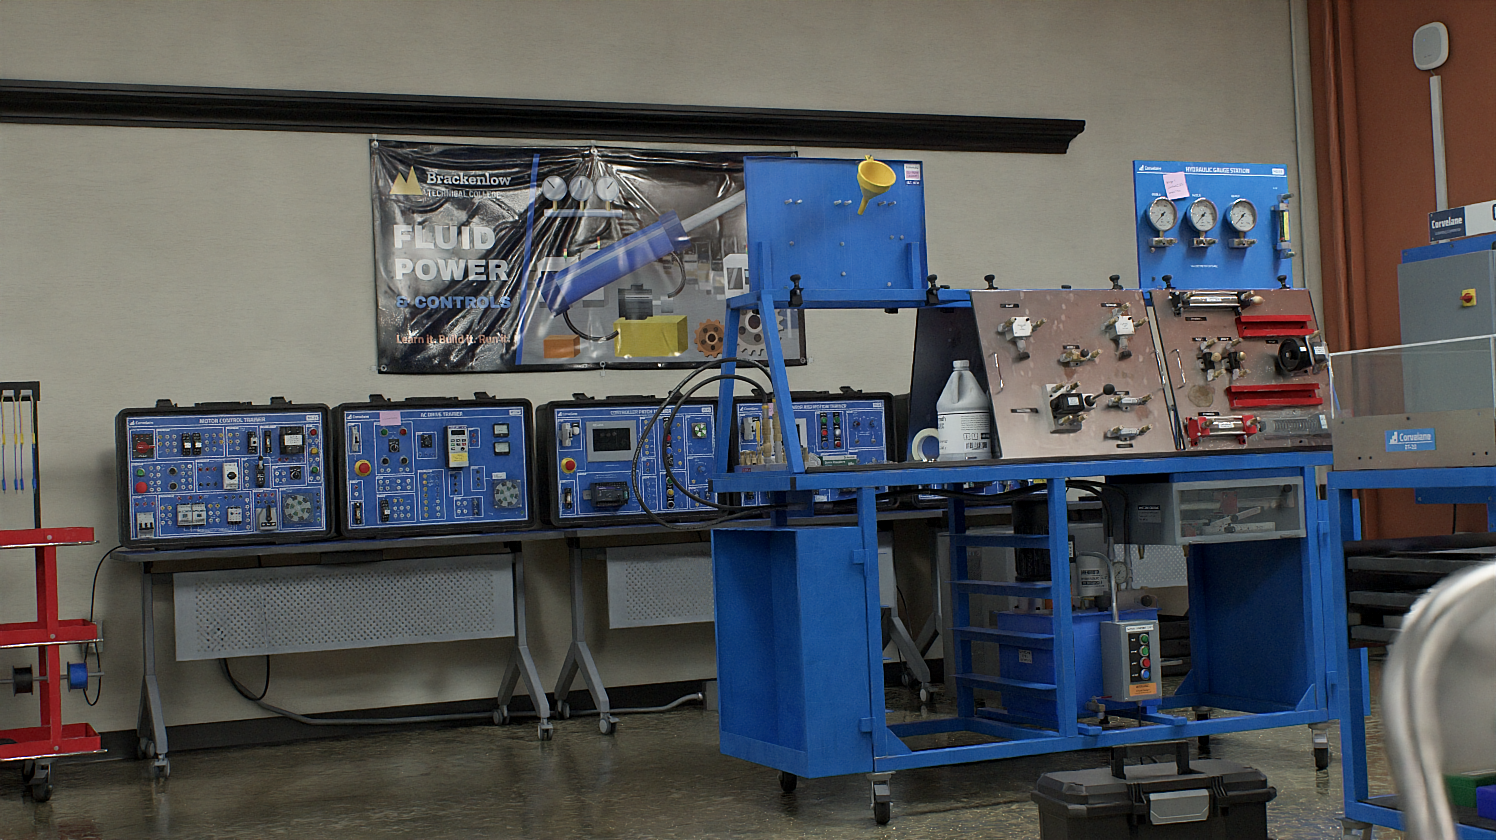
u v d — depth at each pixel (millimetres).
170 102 7253
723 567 5662
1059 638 5420
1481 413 3842
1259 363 5830
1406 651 874
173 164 7310
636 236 8024
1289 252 6014
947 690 7355
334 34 7574
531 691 7216
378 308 7580
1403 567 4045
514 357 7790
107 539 7155
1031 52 8828
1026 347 5531
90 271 7175
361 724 7487
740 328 8183
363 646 6992
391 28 7664
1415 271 8031
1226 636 6196
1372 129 9178
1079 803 3997
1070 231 8866
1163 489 5631
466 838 5196
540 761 6585
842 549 5161
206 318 7332
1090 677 5588
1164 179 5908
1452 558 4082
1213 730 5597
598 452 7604
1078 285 8869
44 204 7122
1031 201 8791
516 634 7379
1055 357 5558
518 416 7432
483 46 7810
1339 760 5860
